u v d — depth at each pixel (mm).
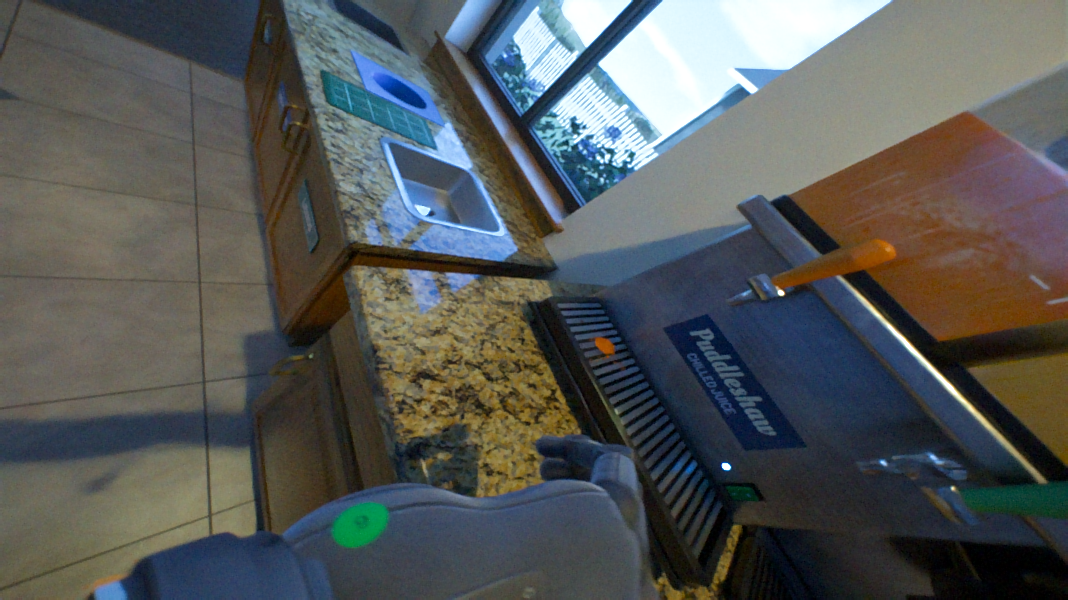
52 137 930
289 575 62
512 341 370
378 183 647
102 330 770
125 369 757
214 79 1434
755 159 625
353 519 76
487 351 336
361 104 773
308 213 746
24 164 856
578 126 2062
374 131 747
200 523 696
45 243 795
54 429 648
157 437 728
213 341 892
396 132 801
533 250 905
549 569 84
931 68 481
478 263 745
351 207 563
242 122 1394
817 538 421
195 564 59
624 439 320
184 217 1028
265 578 60
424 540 76
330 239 655
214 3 1740
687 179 707
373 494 86
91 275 814
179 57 1379
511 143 1079
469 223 919
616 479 122
